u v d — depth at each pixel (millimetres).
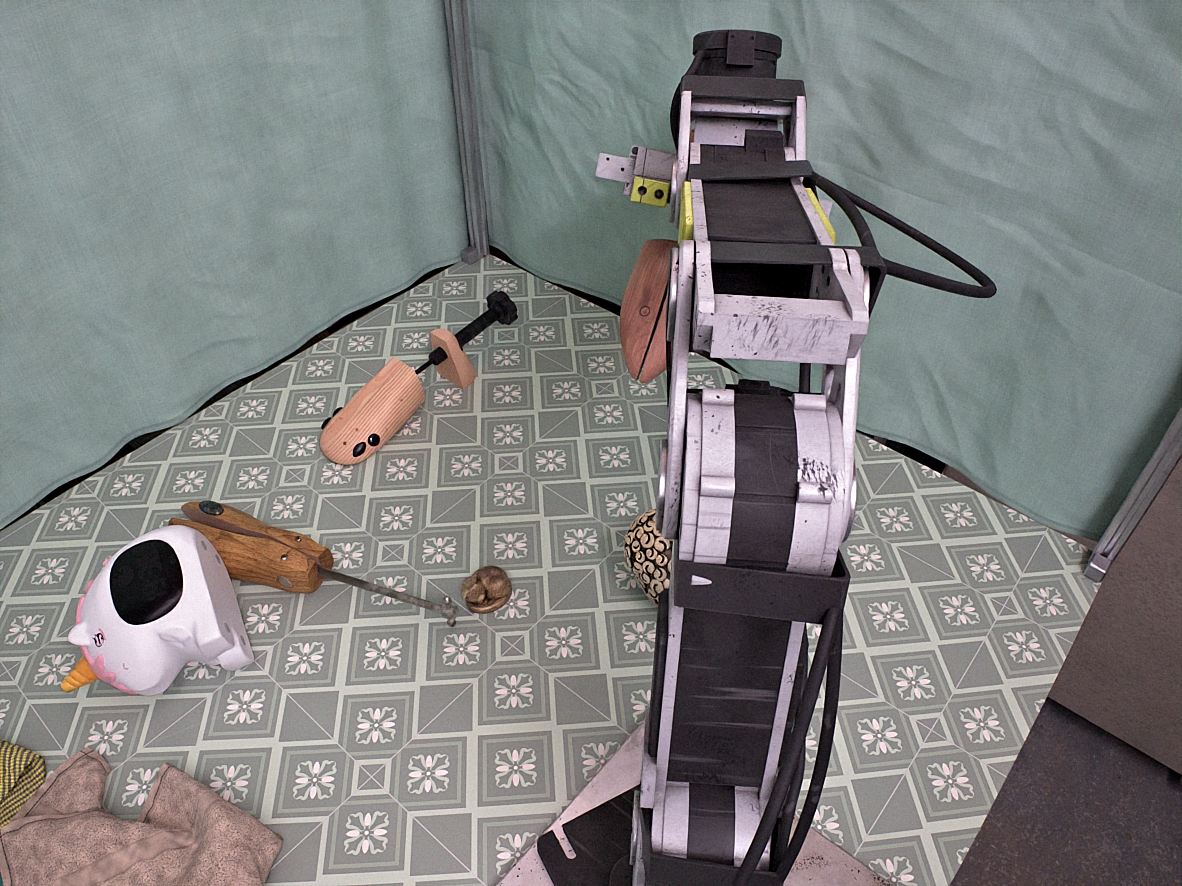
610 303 1714
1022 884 1323
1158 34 575
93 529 855
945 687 721
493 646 757
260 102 885
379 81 983
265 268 980
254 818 609
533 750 685
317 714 707
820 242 381
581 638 762
